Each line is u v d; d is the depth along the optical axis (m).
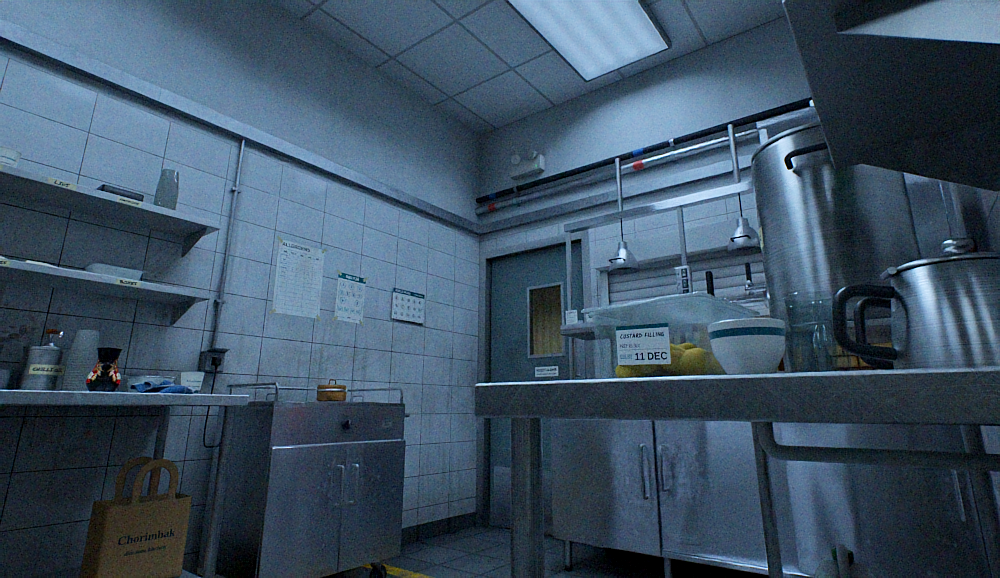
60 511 2.032
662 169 3.544
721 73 3.429
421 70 3.785
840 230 0.894
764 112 3.152
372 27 3.358
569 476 2.822
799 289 0.923
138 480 1.847
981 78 0.619
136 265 2.364
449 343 3.942
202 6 2.792
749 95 3.287
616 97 3.888
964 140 0.722
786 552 2.188
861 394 0.403
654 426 2.630
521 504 0.588
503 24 3.330
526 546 0.575
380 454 2.566
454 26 3.348
